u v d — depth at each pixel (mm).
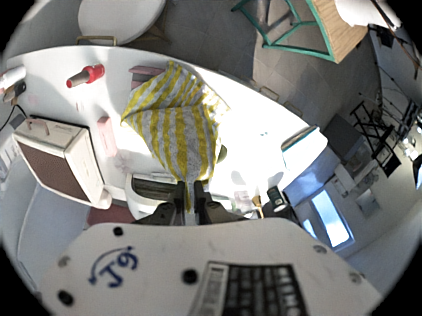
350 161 2221
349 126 1068
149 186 370
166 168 128
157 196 416
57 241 283
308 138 335
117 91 187
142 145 279
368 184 1660
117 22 211
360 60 700
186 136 133
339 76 898
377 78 821
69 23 157
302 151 373
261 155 369
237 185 463
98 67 135
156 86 149
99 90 174
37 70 77
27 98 93
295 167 462
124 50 144
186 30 619
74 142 166
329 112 1245
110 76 165
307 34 637
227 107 246
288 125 306
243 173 416
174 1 415
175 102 189
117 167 311
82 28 172
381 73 660
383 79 698
